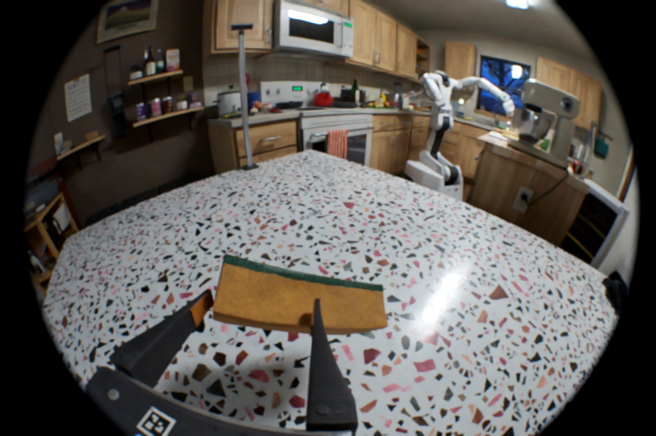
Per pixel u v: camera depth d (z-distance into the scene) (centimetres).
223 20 81.9
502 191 73.3
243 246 43.7
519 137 66.6
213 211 56.1
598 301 19.0
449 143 258.5
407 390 19.0
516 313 26.0
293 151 132.7
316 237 47.4
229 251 42.0
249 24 55.2
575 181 43.9
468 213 57.5
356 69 213.6
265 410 16.6
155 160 116.1
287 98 165.6
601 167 116.4
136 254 37.3
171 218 52.0
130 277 31.0
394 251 43.4
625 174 52.1
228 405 16.2
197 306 11.8
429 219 54.4
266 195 65.1
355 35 153.7
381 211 57.7
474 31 186.3
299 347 25.2
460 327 26.4
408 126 226.6
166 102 99.6
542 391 11.5
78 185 72.4
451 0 125.3
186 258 38.8
